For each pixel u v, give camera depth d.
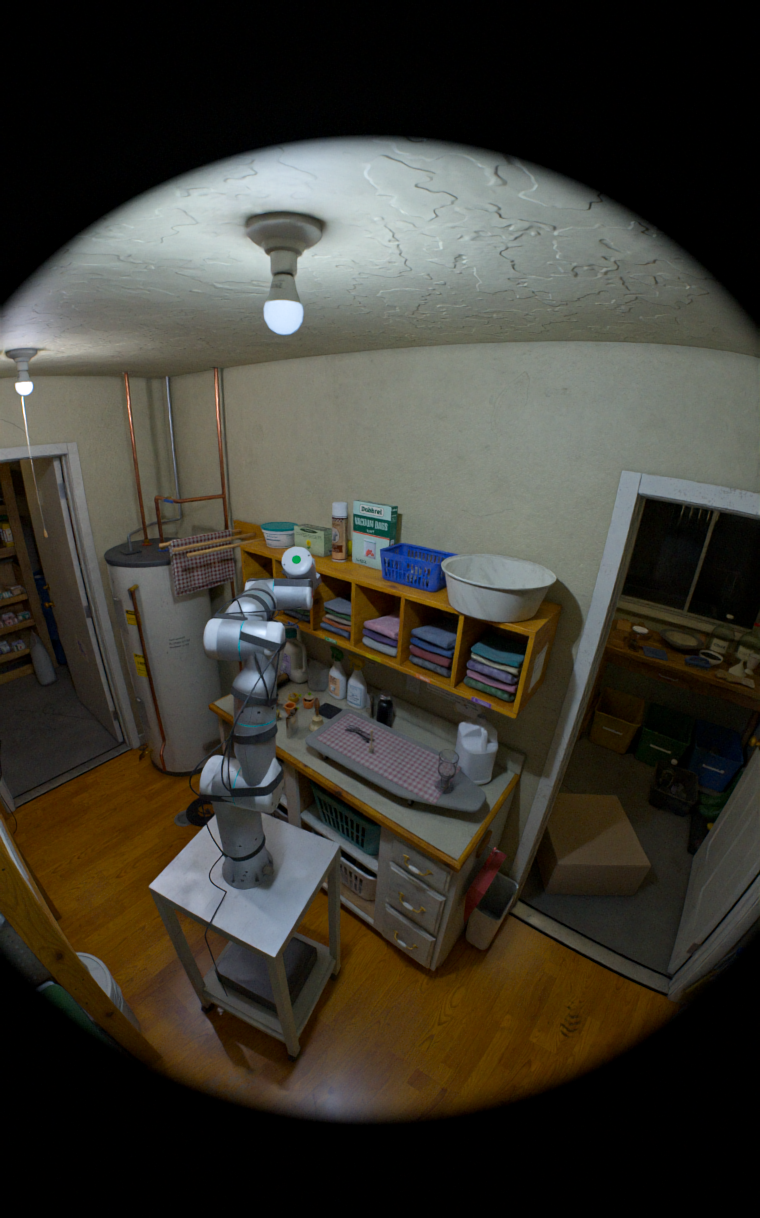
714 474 1.045
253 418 2.051
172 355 1.652
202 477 2.464
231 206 0.478
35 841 2.224
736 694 2.527
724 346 0.885
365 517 1.660
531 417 1.296
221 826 1.126
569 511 1.319
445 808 1.561
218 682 2.830
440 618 1.742
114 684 2.790
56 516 2.430
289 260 0.564
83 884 2.035
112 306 0.904
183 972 1.711
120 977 1.643
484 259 0.647
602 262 0.585
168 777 2.800
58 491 2.283
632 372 1.085
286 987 1.160
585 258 0.583
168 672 2.482
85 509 2.315
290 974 1.491
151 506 2.644
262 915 1.139
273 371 1.877
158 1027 1.475
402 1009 1.639
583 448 1.234
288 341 1.419
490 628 1.595
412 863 1.509
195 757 2.793
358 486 1.794
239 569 2.518
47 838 2.256
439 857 1.384
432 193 0.445
